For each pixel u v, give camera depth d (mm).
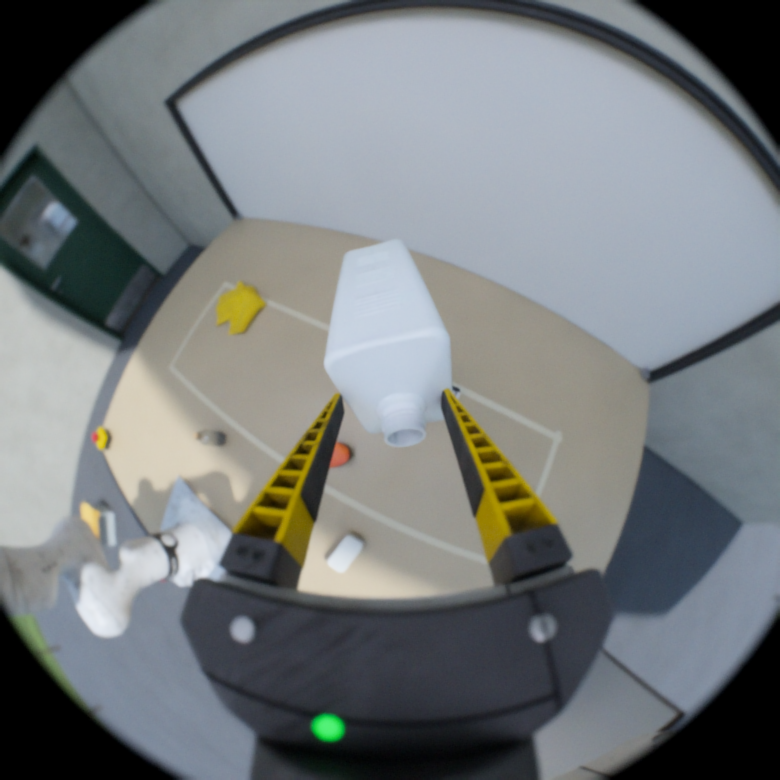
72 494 1039
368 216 621
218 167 550
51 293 630
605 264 372
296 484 85
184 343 635
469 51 130
